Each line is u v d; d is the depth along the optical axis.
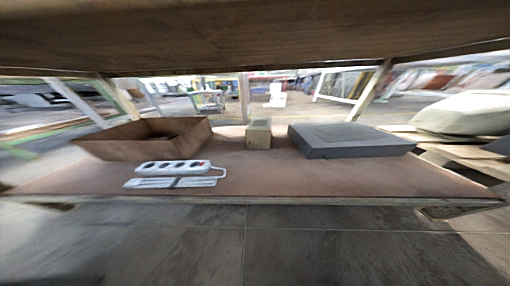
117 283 0.299
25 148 1.033
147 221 0.434
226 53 0.339
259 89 2.836
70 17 0.140
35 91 2.368
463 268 0.300
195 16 0.149
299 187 0.333
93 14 0.136
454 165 0.593
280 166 0.418
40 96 2.535
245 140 0.617
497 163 0.511
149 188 0.350
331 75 3.013
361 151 0.415
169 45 0.252
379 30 0.218
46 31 0.171
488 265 0.303
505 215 0.407
